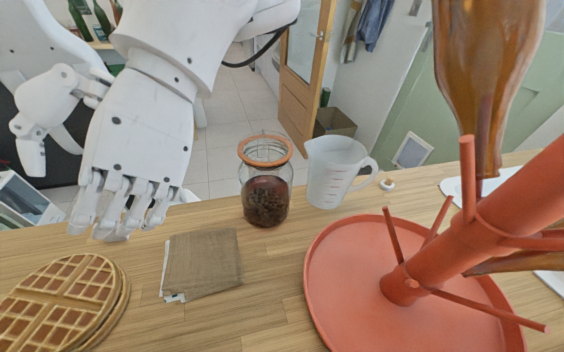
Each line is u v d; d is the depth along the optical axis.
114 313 0.322
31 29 0.422
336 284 0.362
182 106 0.178
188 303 0.350
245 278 0.380
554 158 0.144
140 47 0.144
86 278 0.341
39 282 0.336
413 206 0.500
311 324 0.329
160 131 0.172
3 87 1.269
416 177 0.572
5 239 0.435
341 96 2.488
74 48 0.471
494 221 0.183
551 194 0.149
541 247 0.150
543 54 0.936
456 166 0.606
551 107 0.940
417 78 1.537
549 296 0.359
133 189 0.181
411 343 0.303
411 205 0.502
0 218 1.098
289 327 0.326
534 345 0.311
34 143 0.153
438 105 1.432
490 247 0.192
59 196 1.811
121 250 0.418
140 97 0.154
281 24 0.195
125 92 0.148
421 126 1.582
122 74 0.150
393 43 1.666
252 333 0.321
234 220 0.470
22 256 0.409
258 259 0.405
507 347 0.299
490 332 0.314
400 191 0.535
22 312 0.305
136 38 0.133
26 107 0.143
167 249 0.414
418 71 1.517
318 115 2.469
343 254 0.401
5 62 0.443
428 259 0.256
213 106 3.079
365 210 0.491
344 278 0.368
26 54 0.445
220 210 0.490
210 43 0.150
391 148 1.907
